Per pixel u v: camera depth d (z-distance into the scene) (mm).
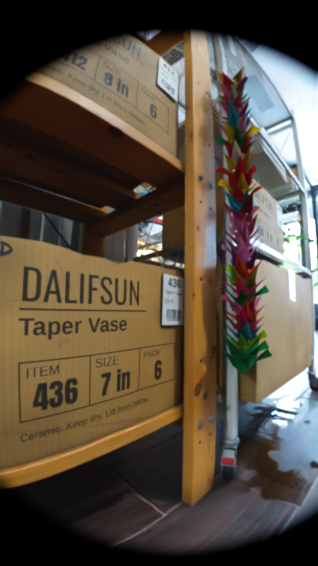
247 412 707
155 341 329
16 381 193
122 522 293
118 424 275
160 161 359
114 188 448
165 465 445
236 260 369
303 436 539
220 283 468
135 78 319
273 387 471
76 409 234
